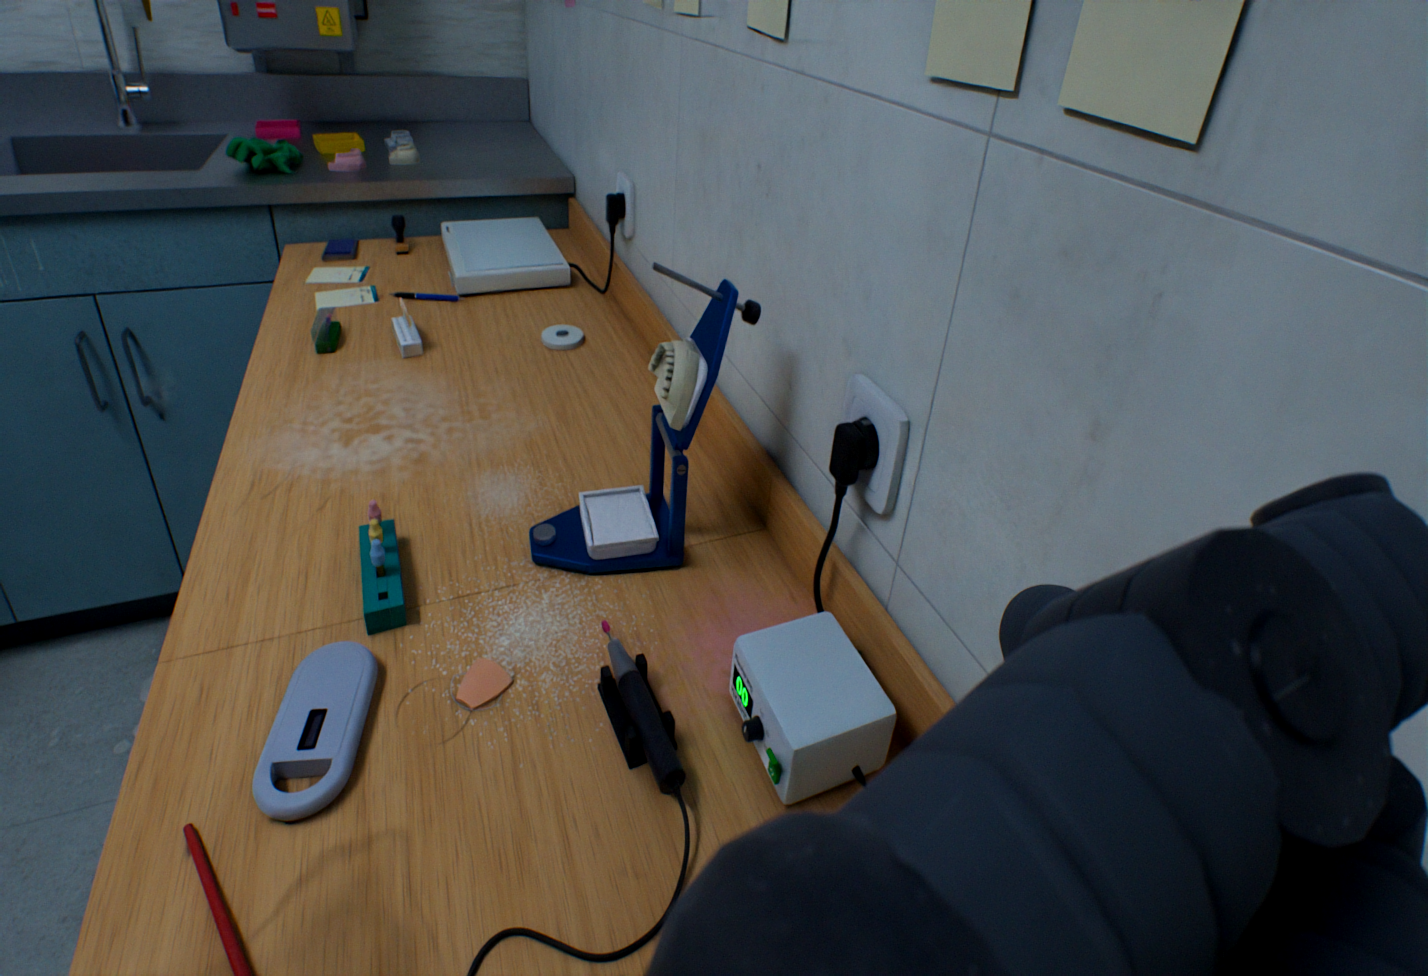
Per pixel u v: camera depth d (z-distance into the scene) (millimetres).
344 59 1860
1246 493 337
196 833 489
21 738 1447
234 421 906
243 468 828
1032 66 426
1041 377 447
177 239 1375
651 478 808
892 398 596
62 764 1412
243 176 1421
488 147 1784
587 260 1488
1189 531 366
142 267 1371
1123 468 399
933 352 541
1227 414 342
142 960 424
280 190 1396
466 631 658
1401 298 274
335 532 752
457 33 1947
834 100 627
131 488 1530
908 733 592
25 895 1209
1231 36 317
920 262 544
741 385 882
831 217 652
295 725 544
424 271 1371
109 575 1588
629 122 1193
